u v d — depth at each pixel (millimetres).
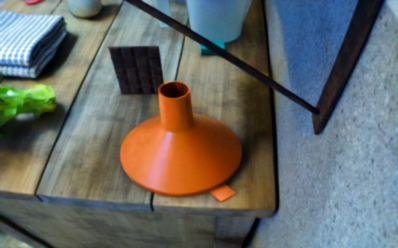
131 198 468
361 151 209
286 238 395
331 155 268
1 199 646
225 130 505
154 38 716
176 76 645
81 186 481
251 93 603
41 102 532
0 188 477
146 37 719
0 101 496
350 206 216
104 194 472
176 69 648
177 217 637
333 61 278
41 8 820
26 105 522
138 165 467
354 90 229
